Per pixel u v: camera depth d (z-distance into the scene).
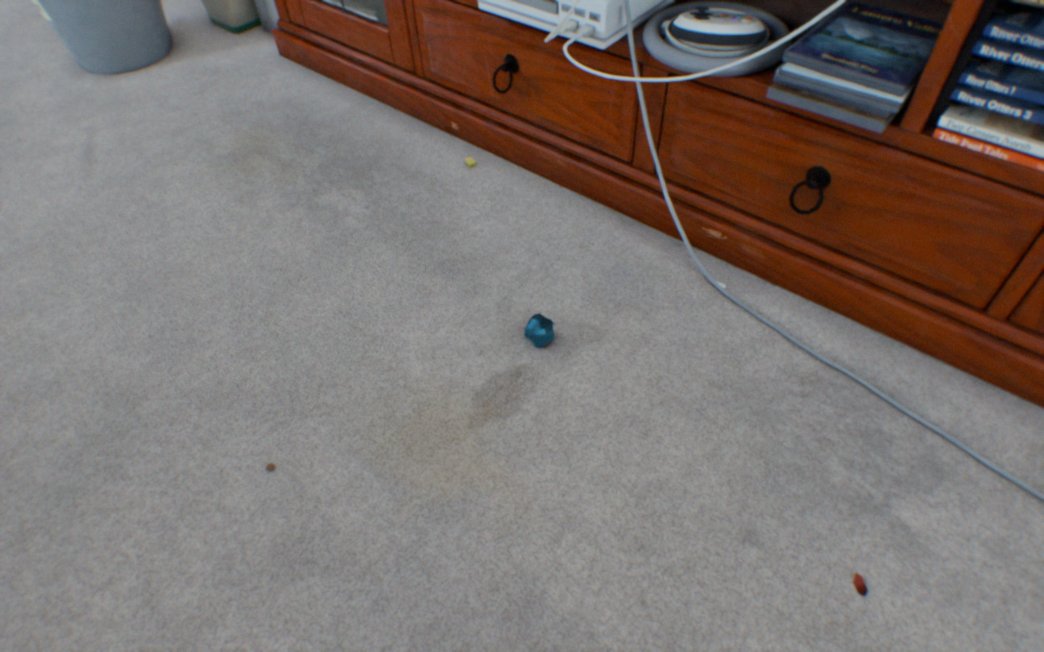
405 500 0.735
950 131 0.698
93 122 1.314
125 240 1.060
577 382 0.837
